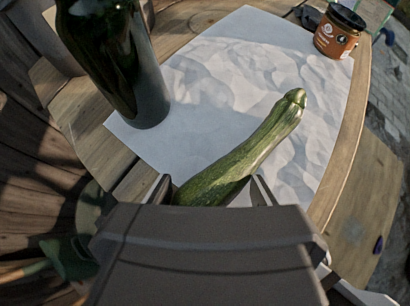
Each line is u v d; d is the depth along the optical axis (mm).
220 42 237
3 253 332
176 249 59
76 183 700
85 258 508
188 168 172
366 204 875
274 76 214
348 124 191
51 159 506
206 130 186
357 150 1012
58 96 211
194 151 178
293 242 60
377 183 920
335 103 201
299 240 60
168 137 183
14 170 357
